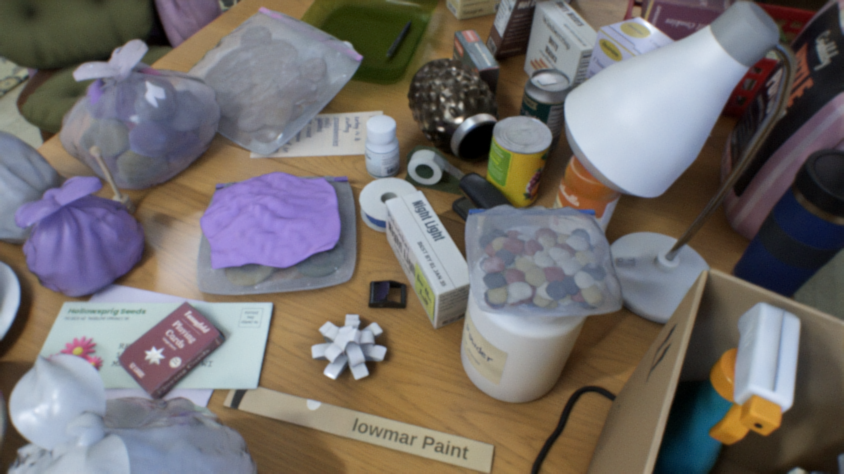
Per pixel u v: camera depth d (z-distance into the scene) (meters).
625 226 0.753
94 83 0.729
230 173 0.800
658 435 0.322
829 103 0.598
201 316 0.614
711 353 0.459
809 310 0.383
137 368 0.573
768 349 0.331
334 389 0.589
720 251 0.729
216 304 0.646
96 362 0.596
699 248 0.731
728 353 0.376
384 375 0.601
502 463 0.544
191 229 0.729
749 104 0.783
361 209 0.759
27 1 1.316
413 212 0.661
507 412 0.578
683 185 0.809
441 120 0.763
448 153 0.807
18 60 1.338
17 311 0.641
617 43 0.695
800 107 0.640
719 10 0.809
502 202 0.696
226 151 0.831
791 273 0.617
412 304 0.662
